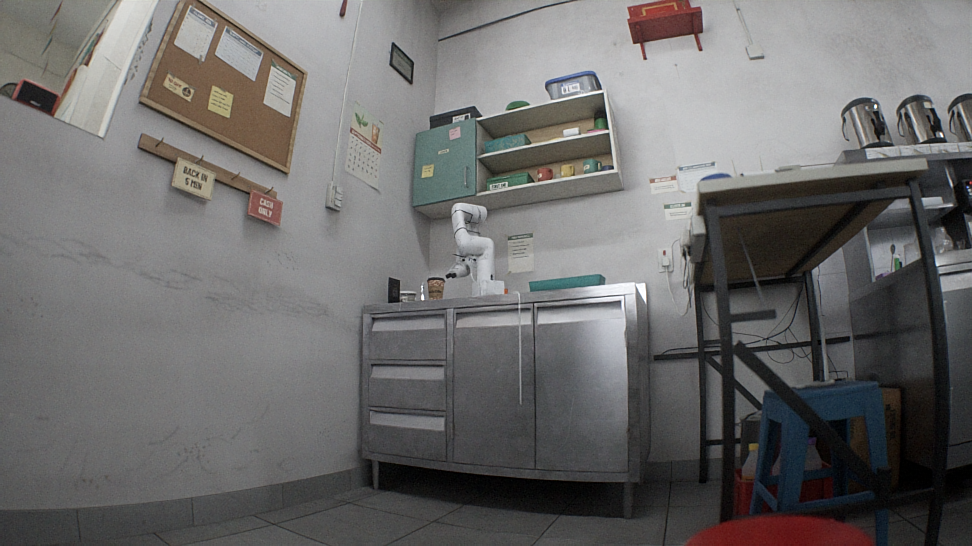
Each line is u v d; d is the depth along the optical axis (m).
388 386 1.868
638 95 2.275
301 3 1.761
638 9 2.357
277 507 1.414
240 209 1.459
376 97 2.289
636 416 1.410
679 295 1.992
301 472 1.565
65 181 0.863
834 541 0.392
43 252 0.801
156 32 1.108
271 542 1.095
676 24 2.126
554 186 2.194
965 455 0.712
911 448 0.943
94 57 1.848
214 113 1.343
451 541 1.244
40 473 0.694
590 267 2.217
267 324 1.530
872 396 0.749
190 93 1.245
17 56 2.160
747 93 1.995
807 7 1.878
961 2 1.329
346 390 1.880
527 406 1.587
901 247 1.503
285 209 1.664
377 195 2.239
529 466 1.533
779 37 1.945
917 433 0.917
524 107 2.306
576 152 2.289
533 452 1.539
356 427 1.903
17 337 0.711
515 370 1.637
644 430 1.566
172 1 1.148
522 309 1.700
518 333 1.663
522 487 1.922
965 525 0.558
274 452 1.465
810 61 1.845
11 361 0.686
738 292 1.865
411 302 1.900
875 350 1.306
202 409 1.225
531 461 1.535
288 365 1.598
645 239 2.119
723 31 2.105
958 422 0.753
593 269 2.208
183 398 1.168
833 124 1.752
